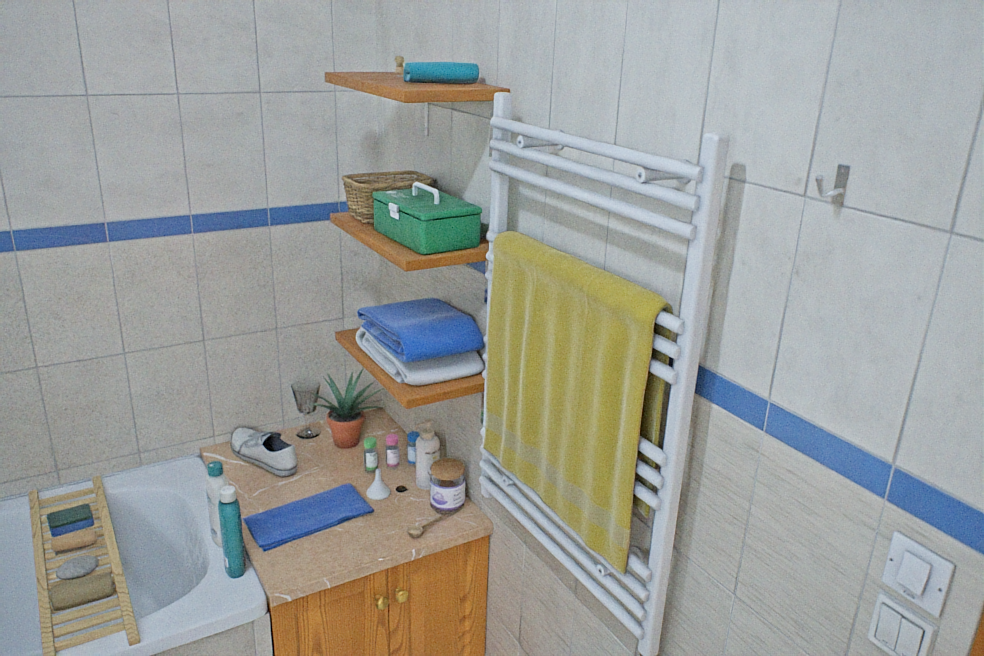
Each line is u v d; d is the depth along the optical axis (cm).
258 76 205.9
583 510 147.5
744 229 116.8
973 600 95.4
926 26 89.5
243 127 208.2
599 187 144.3
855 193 100.3
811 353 110.0
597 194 132.1
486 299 186.3
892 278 97.8
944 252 91.8
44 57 180.9
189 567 209.2
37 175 187.9
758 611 126.6
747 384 121.0
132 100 192.9
